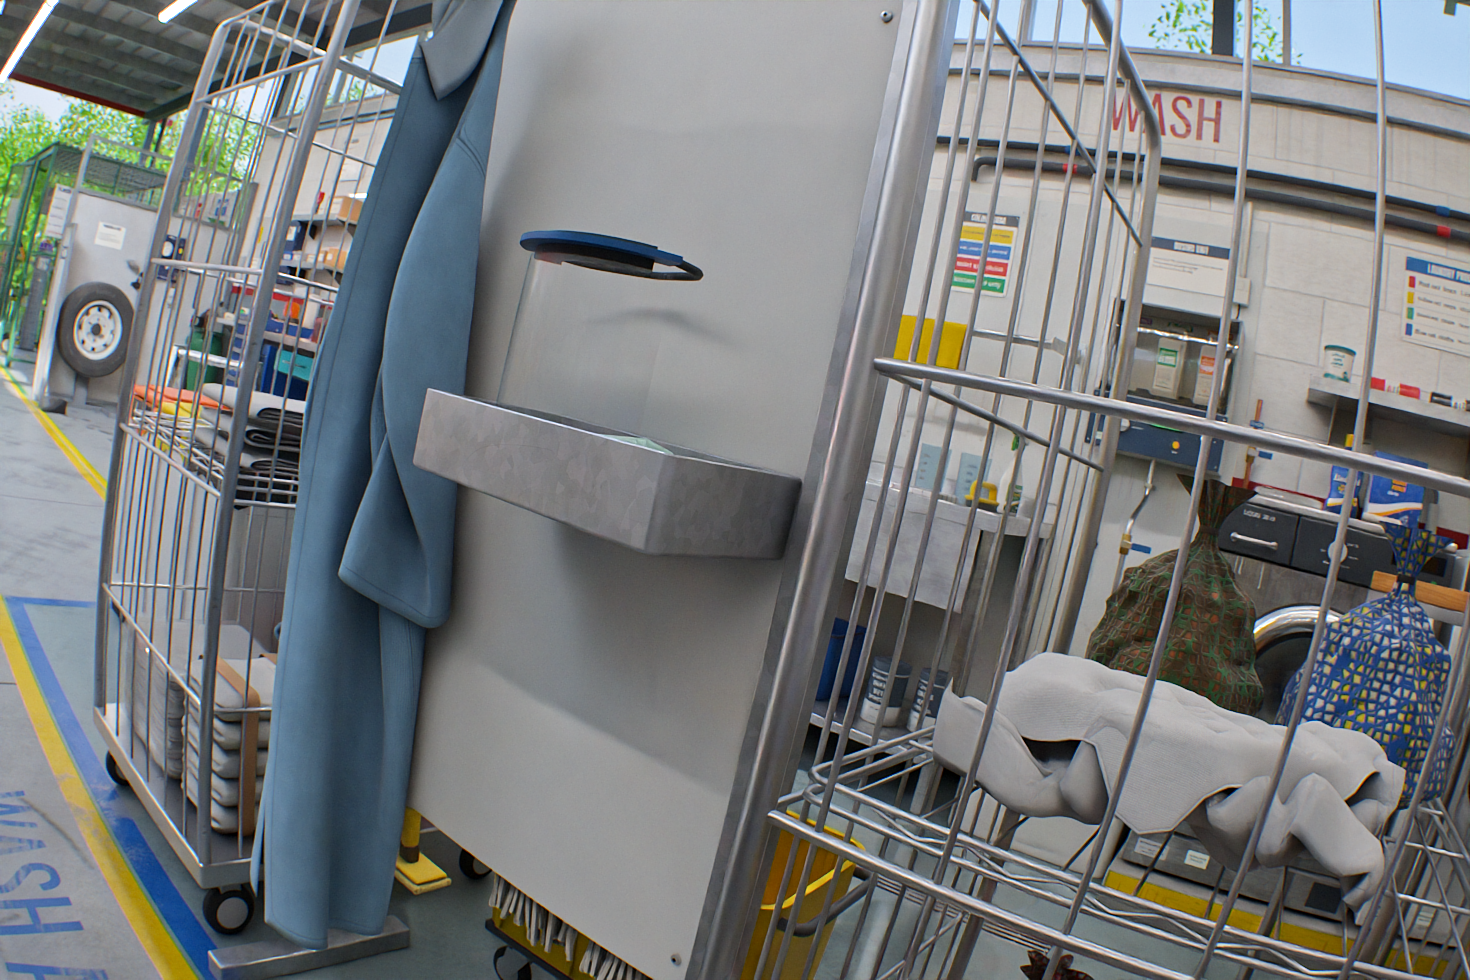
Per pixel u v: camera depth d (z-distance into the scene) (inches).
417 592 38.60
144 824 53.43
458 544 40.57
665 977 31.89
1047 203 121.89
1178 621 32.87
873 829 22.36
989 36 22.03
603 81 38.70
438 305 37.01
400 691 39.40
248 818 48.16
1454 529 86.19
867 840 91.72
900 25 30.04
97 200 218.84
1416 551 28.56
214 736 46.87
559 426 27.55
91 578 98.49
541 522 37.64
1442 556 67.43
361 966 48.63
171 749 50.98
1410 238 91.85
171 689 50.91
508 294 40.41
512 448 28.64
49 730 58.88
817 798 23.46
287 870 35.91
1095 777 21.31
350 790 40.50
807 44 32.76
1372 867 16.08
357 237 36.95
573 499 26.91
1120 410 19.27
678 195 35.41
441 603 38.61
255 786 48.80
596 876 34.25
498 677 38.30
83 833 48.16
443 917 58.00
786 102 33.01
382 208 37.43
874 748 26.99
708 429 33.37
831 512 23.07
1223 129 107.78
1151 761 20.26
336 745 39.19
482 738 38.59
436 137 38.55
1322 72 98.75
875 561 105.11
